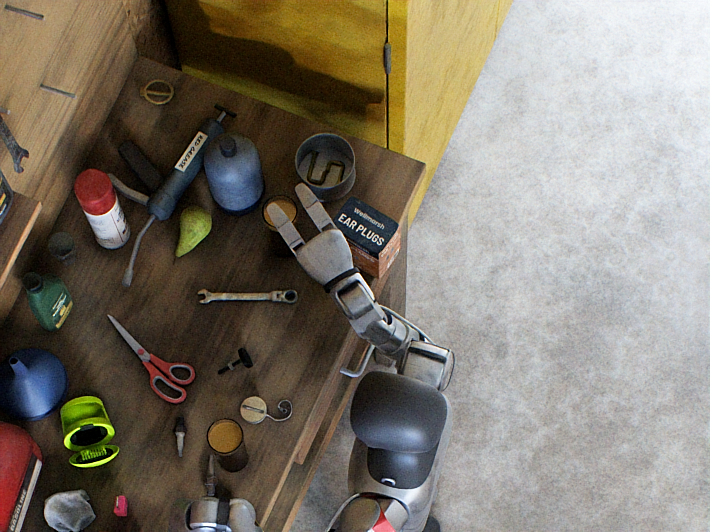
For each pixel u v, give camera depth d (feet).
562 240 12.148
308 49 9.563
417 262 12.206
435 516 11.751
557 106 12.396
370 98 9.818
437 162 11.827
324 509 11.834
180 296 9.258
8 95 8.093
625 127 12.310
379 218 8.845
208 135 9.321
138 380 9.165
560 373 11.915
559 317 12.013
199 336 9.194
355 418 7.555
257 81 10.285
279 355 9.127
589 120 12.348
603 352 11.923
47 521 8.959
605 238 12.122
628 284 12.026
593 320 11.986
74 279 9.338
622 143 12.283
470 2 10.402
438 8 9.448
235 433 8.633
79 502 8.944
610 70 12.427
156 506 8.988
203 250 9.310
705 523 11.572
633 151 12.261
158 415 9.108
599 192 12.209
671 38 12.444
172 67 10.597
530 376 11.929
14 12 7.774
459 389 11.953
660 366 11.863
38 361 9.098
